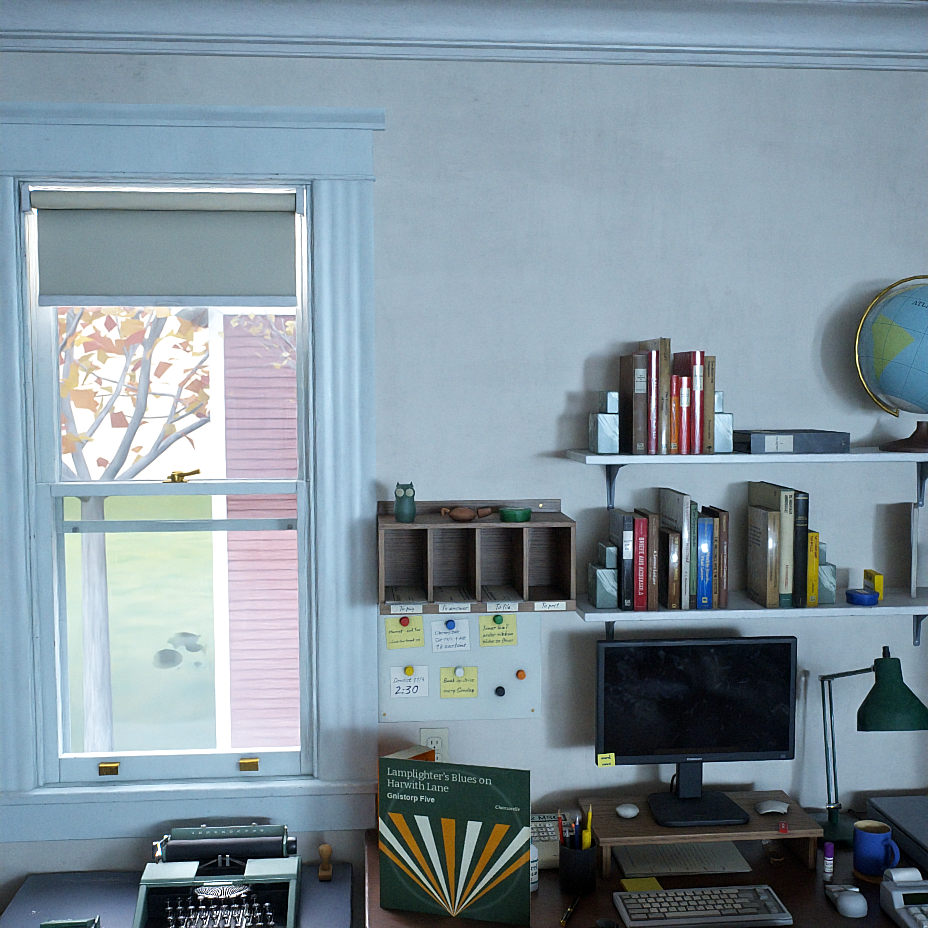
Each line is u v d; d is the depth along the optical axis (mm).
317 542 2691
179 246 2622
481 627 2731
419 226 2656
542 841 2564
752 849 2603
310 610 2732
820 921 2255
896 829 2609
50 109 2525
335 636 2695
